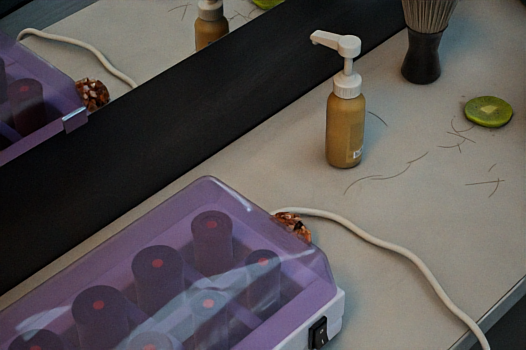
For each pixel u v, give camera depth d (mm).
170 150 997
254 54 1024
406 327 877
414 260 920
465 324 878
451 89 1126
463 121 1084
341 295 834
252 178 1022
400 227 967
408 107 1103
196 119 1004
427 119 1087
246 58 1017
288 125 1084
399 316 886
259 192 1007
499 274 921
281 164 1037
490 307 892
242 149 1056
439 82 1135
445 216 977
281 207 991
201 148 1033
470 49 1181
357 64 1163
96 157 921
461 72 1149
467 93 1120
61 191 908
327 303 826
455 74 1146
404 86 1131
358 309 893
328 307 826
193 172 1031
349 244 952
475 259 935
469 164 1032
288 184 1015
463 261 933
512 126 1076
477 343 1338
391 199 996
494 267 927
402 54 1176
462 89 1125
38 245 920
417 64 1120
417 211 983
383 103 1109
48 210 908
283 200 998
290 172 1028
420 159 1039
